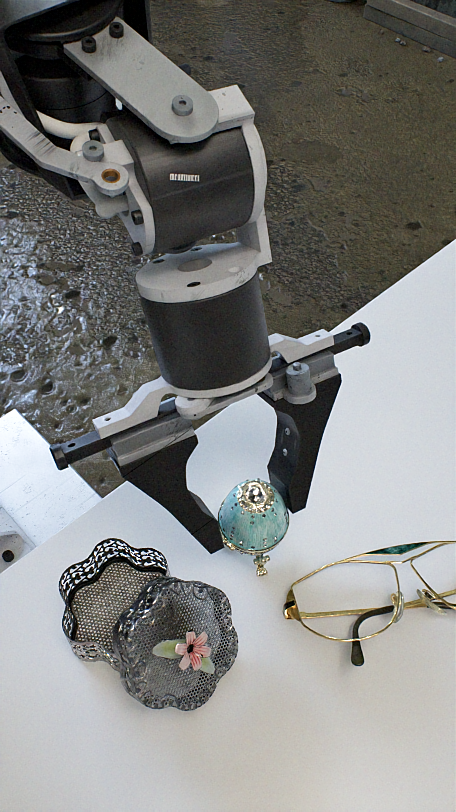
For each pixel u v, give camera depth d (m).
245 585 0.384
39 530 0.653
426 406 0.467
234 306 0.280
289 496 0.365
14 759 0.327
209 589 0.340
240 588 0.383
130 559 0.387
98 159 0.238
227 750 0.332
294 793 0.321
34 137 0.238
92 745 0.332
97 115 0.290
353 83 2.156
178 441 0.315
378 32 2.371
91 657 0.350
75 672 0.353
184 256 0.307
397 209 1.748
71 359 1.407
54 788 0.320
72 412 1.322
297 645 0.364
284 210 1.737
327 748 0.333
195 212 0.256
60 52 0.249
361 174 1.847
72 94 0.271
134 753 0.330
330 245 1.656
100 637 0.364
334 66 2.224
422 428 0.455
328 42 2.330
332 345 0.344
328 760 0.330
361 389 0.476
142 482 0.315
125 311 1.497
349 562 0.386
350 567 0.392
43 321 1.473
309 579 0.387
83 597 0.378
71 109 0.277
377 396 0.472
